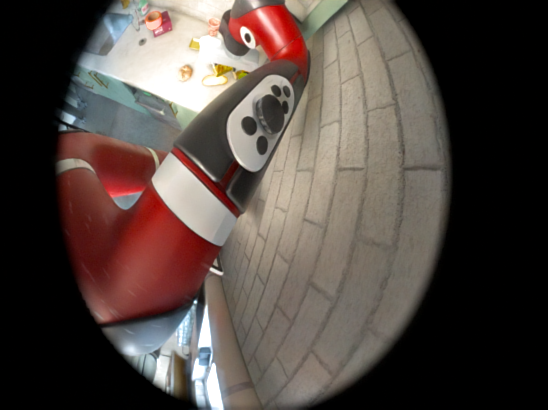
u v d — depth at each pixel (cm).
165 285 5.6
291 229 30.8
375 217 13.5
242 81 11.5
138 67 46.4
